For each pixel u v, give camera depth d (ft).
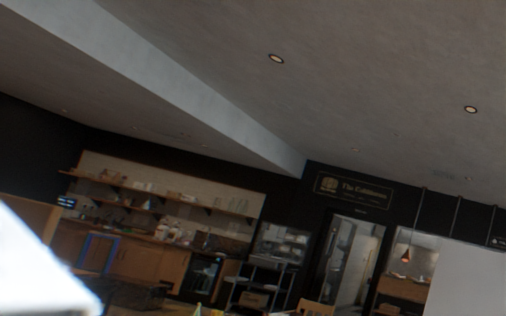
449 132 13.346
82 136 22.871
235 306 21.832
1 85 17.262
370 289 23.087
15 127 19.620
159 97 12.873
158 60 12.362
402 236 34.378
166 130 18.423
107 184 22.723
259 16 8.894
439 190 23.558
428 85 10.262
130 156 23.036
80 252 20.427
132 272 20.492
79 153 22.849
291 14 8.496
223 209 23.022
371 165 21.277
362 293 36.409
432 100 11.123
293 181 23.542
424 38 8.185
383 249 23.385
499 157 14.700
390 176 22.952
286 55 10.525
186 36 10.852
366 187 23.748
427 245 34.440
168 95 13.037
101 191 22.652
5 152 19.469
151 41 11.780
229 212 22.191
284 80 12.298
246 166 23.450
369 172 23.269
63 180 22.438
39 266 0.609
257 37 9.912
